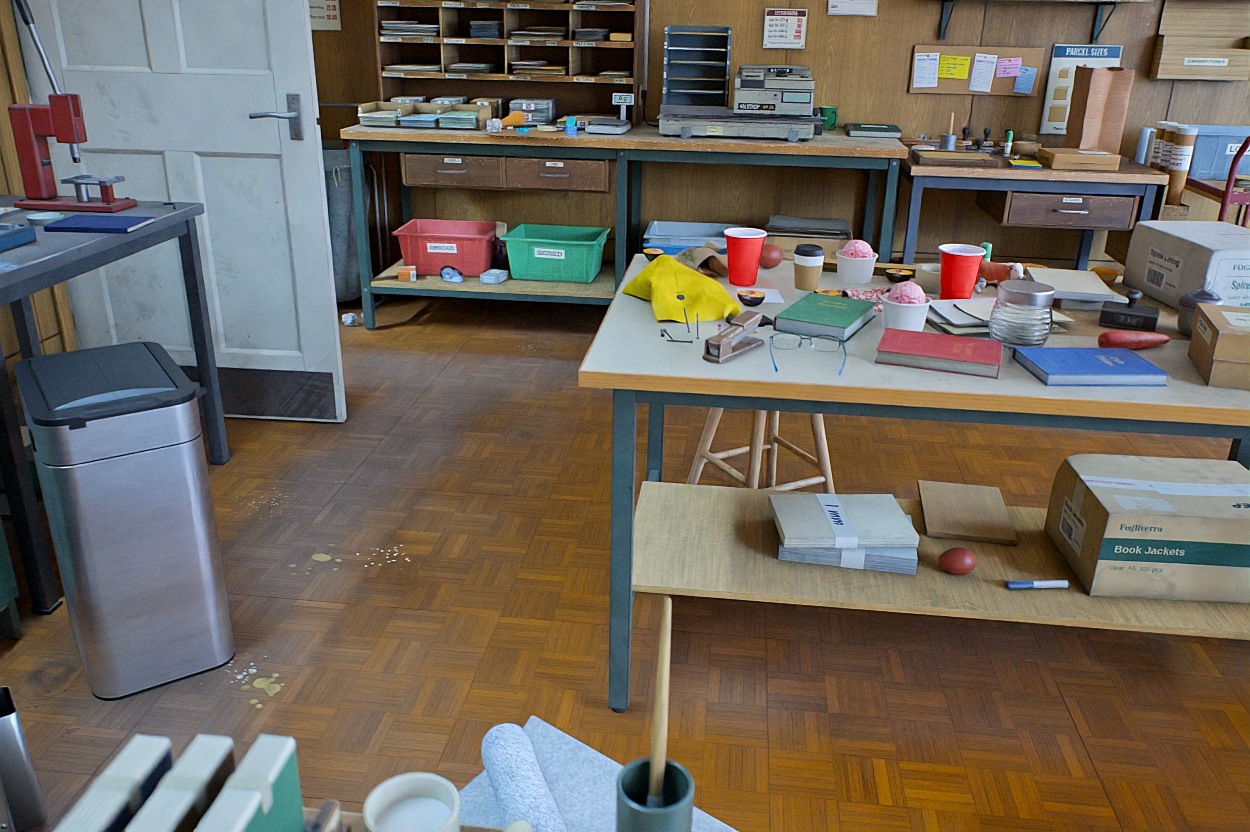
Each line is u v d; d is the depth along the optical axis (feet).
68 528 6.281
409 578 8.304
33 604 7.705
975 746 6.528
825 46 14.435
